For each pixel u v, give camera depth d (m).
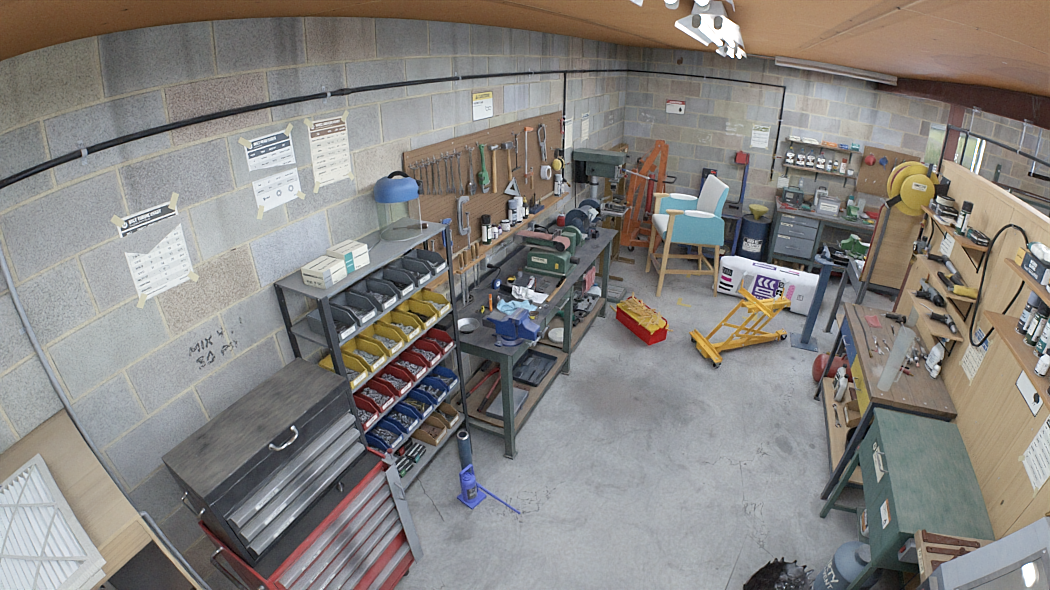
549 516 2.563
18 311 0.768
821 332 4.361
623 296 4.946
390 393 2.103
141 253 1.140
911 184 2.615
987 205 1.988
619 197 5.266
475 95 2.723
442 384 2.569
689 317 4.618
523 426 3.242
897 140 4.685
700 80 5.413
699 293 5.083
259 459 1.253
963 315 2.101
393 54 1.998
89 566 0.533
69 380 0.943
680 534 2.433
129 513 0.701
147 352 1.203
